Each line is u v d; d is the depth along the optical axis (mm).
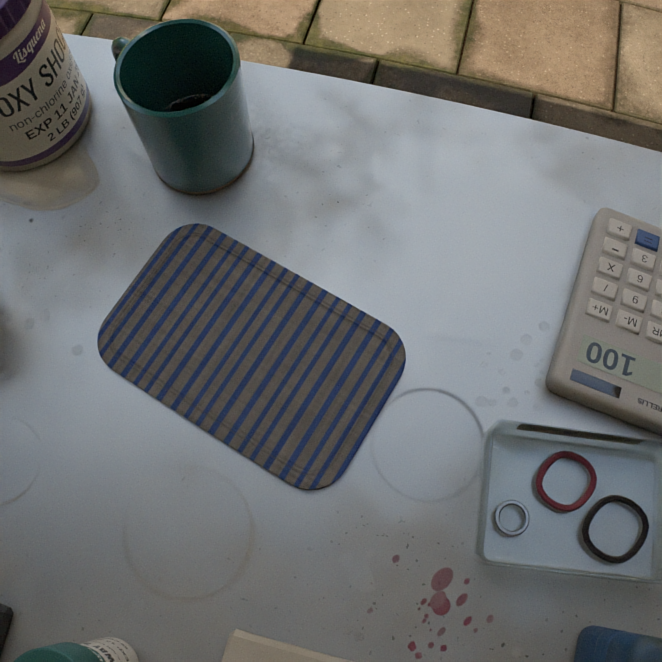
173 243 465
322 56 1623
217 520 406
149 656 380
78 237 472
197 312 447
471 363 438
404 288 456
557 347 432
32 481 414
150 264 459
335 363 435
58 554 399
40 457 419
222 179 469
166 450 421
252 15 1674
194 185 466
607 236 453
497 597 390
